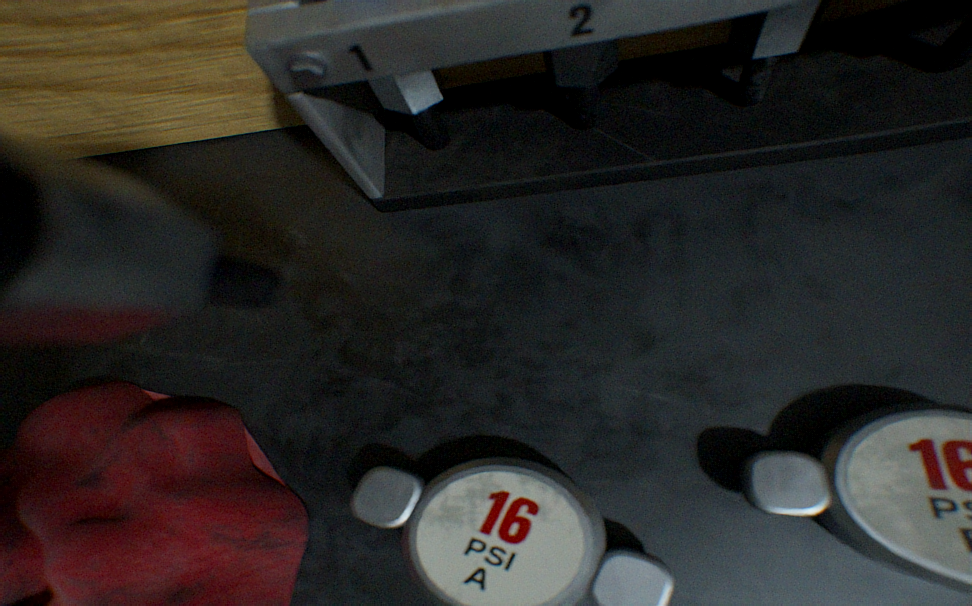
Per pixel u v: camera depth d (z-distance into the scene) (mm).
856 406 176
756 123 208
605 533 167
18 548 182
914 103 198
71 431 196
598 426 189
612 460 184
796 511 153
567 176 215
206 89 241
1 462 197
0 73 235
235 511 178
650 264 207
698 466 178
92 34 215
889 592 158
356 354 216
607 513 178
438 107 240
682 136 211
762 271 198
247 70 232
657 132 214
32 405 236
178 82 237
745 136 206
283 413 213
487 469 172
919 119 196
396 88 188
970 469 149
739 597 163
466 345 209
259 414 215
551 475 169
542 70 235
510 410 197
